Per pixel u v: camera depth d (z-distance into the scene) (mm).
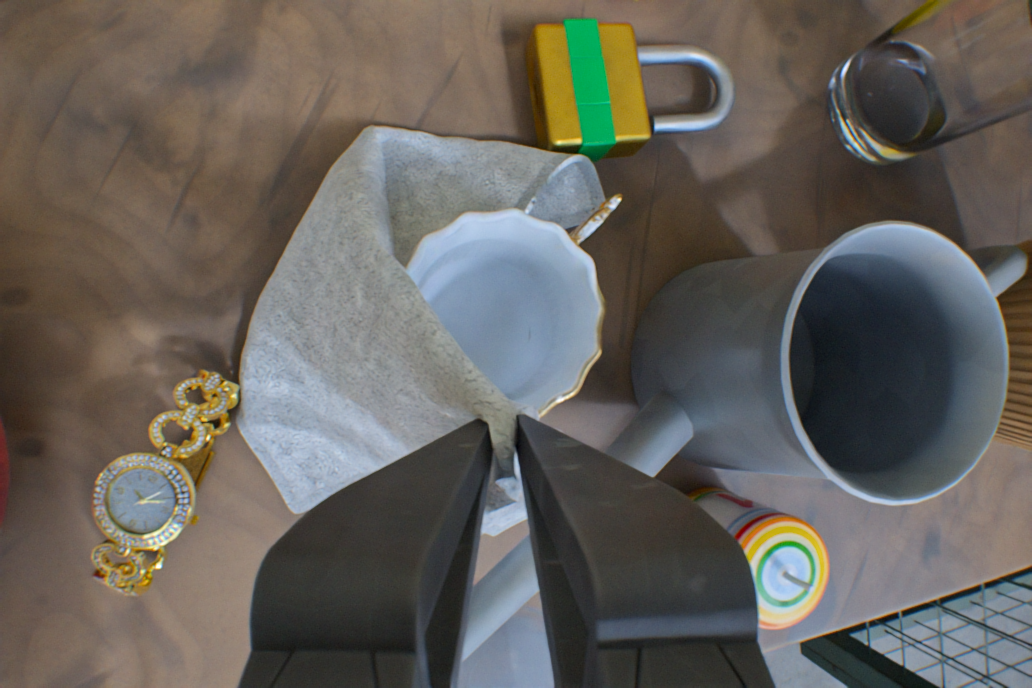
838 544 271
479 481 121
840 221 276
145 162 221
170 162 223
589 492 92
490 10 247
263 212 229
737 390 185
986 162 294
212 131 226
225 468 224
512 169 225
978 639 1207
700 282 226
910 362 204
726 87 251
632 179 257
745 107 268
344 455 215
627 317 255
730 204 265
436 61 243
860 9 282
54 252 214
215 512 222
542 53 229
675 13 263
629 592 68
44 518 211
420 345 139
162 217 222
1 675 206
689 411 215
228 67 228
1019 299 202
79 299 215
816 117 275
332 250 174
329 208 182
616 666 66
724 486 261
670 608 68
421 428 167
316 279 187
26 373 211
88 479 214
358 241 161
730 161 266
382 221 170
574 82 230
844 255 189
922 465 175
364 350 166
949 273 175
